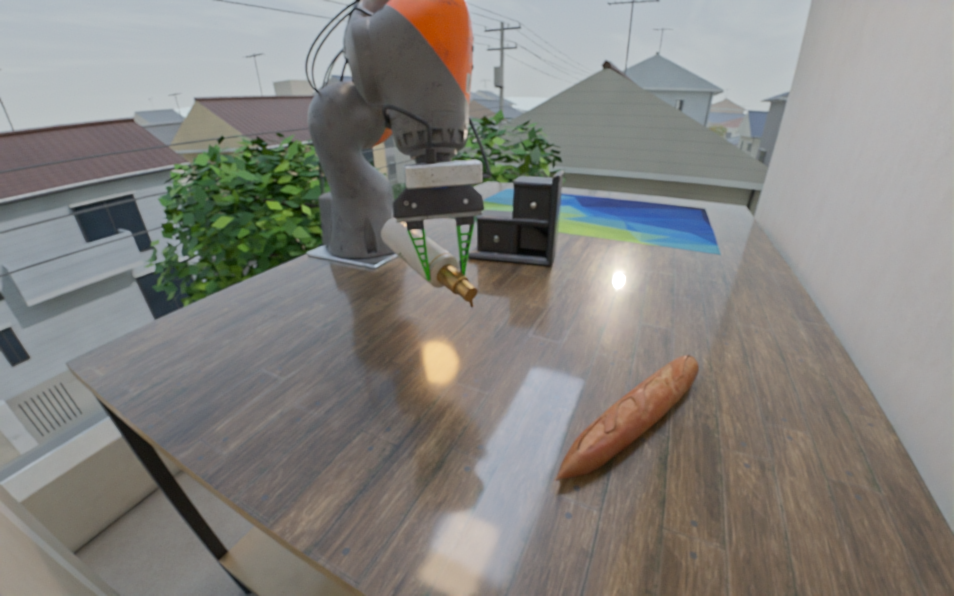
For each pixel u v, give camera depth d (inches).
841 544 12.61
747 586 11.73
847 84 37.52
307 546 13.41
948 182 20.97
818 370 22.11
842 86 38.77
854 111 35.36
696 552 12.95
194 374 22.68
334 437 18.28
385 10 15.57
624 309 29.64
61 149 416.73
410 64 15.86
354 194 37.43
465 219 19.80
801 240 45.28
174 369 23.12
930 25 23.77
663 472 16.17
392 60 15.87
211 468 16.43
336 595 34.09
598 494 15.34
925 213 22.96
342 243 39.42
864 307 28.94
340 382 22.08
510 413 19.71
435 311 29.74
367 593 12.01
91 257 405.10
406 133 17.44
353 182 36.80
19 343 375.37
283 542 13.92
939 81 22.52
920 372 21.03
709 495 15.02
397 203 18.56
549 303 30.70
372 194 38.06
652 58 906.74
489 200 65.08
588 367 23.10
